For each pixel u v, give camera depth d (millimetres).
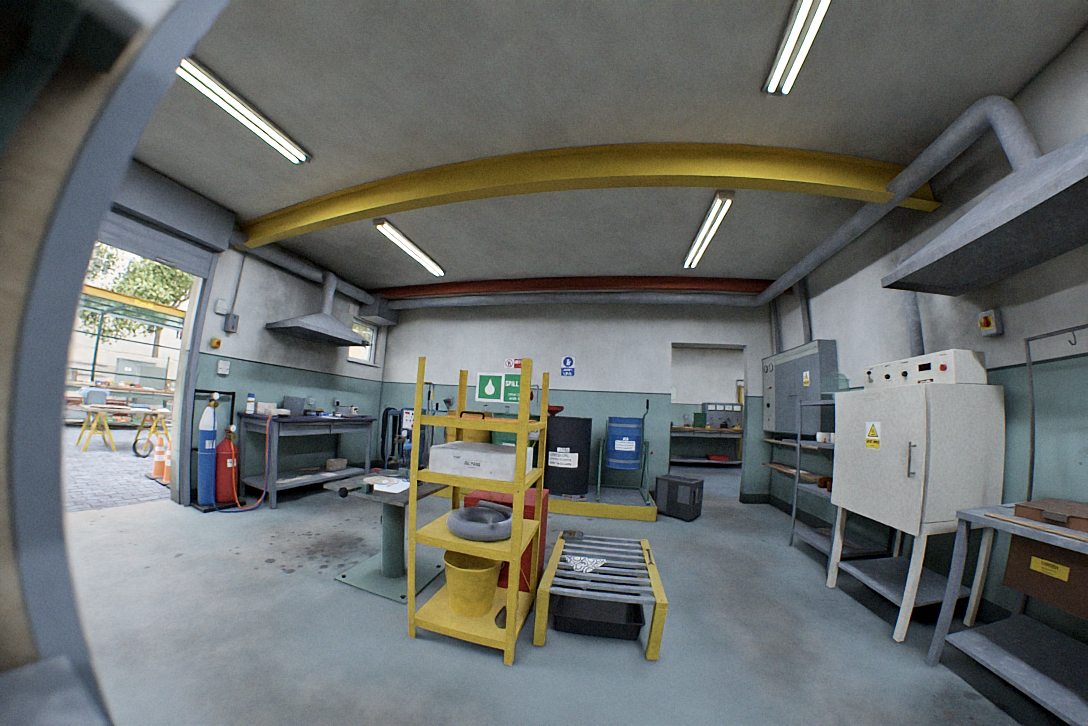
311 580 1552
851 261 2137
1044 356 639
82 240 138
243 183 1971
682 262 3141
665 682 993
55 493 123
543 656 1186
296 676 865
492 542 1301
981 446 862
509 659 1126
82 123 115
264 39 941
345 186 2163
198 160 1624
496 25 1030
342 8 885
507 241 3037
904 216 1486
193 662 746
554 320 4442
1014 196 497
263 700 711
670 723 788
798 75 997
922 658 709
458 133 1693
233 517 2128
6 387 97
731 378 6837
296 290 3343
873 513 1222
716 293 3519
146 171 1524
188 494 2104
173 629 855
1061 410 547
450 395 4685
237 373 2694
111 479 2090
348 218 2208
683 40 999
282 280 3143
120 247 1522
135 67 134
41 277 114
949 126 775
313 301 3603
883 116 1008
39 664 74
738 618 1364
